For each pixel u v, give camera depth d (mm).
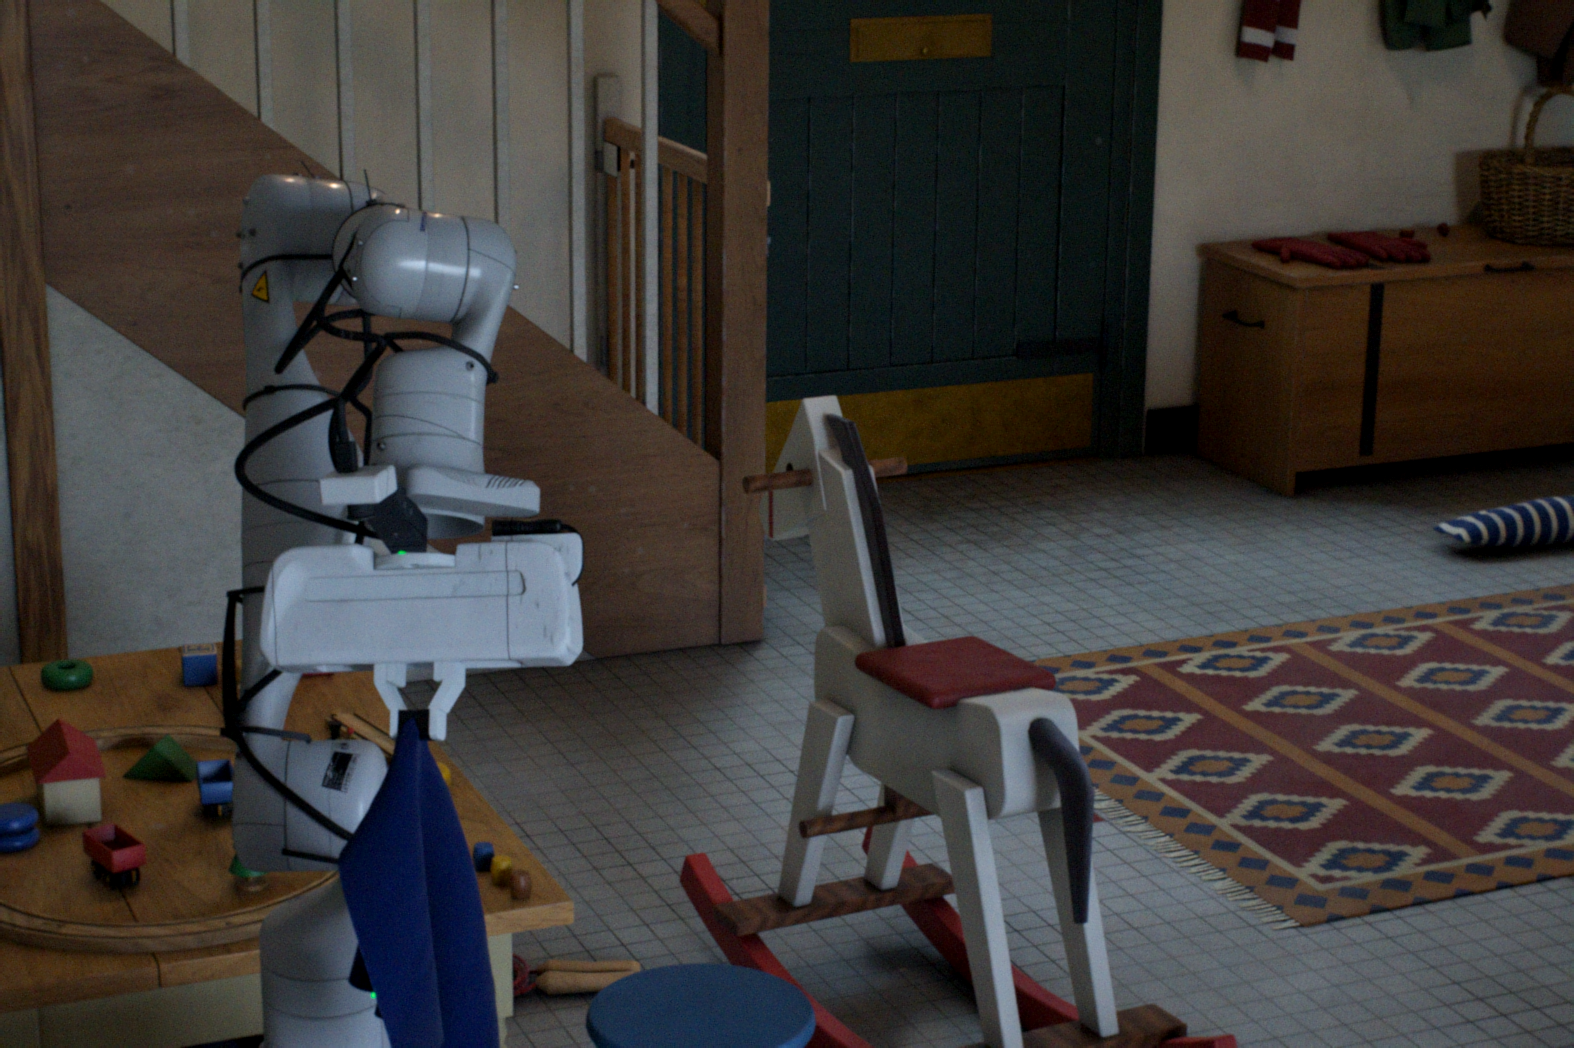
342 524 1846
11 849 2912
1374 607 5247
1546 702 4754
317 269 2121
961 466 6095
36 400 4427
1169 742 4556
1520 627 5129
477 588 1804
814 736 3576
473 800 3066
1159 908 3954
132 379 4493
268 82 4452
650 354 4817
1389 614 5193
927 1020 3617
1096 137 6015
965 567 5455
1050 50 5921
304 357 2108
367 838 1784
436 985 1812
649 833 4189
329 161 5400
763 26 4729
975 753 3271
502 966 2861
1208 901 3978
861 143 5821
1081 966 3314
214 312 4512
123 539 4554
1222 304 6100
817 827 3505
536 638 1787
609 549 4880
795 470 3610
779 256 5816
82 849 2928
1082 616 5178
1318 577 5419
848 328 5925
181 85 4401
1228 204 6181
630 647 4944
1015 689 3325
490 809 3043
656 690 4778
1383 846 4159
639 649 4951
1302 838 4185
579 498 4835
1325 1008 3662
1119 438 6215
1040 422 6140
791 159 5771
